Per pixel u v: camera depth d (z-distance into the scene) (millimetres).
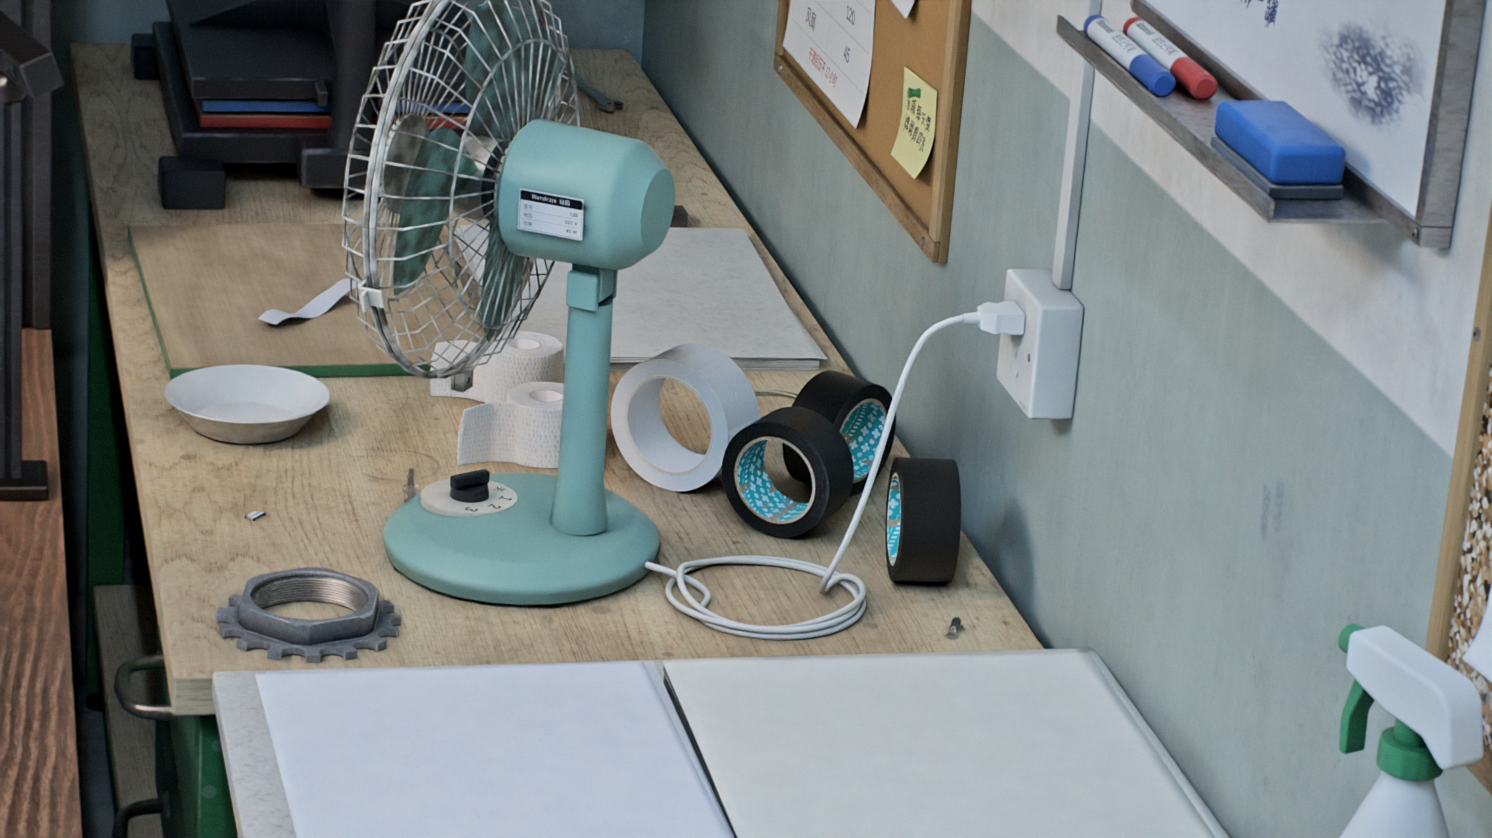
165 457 2827
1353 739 1853
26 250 3179
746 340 3144
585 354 2605
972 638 2605
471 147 2592
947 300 2905
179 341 3043
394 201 2625
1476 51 1914
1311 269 2148
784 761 2312
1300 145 2013
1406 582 2016
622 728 2334
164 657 2542
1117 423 2498
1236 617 2276
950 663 2473
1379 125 2009
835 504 2747
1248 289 2250
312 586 2581
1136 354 2457
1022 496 2714
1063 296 2580
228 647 2504
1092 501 2553
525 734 2316
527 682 2390
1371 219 1994
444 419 2947
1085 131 2550
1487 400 1876
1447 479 1960
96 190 3458
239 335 3067
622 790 2251
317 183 3438
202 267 3228
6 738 2439
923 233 2925
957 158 2873
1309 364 2152
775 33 3474
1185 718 2370
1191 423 2353
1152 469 2428
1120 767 2338
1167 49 2255
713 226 3484
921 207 2948
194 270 3219
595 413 2623
